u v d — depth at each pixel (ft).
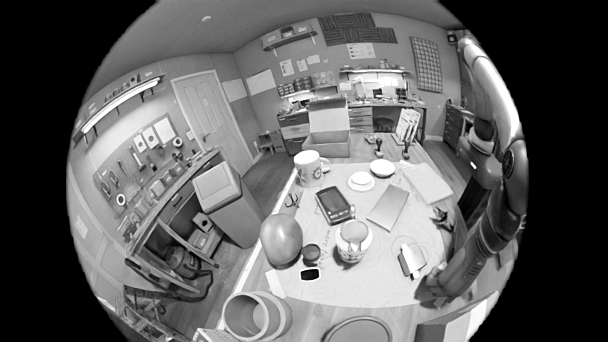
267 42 4.855
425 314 0.333
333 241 1.001
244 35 4.249
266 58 6.107
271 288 0.816
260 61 6.297
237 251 4.282
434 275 0.426
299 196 1.493
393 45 3.577
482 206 0.821
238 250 4.307
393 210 0.991
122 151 2.008
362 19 3.043
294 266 0.922
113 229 1.549
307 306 0.673
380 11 2.141
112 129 1.404
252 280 0.890
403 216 0.946
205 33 2.514
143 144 2.807
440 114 4.813
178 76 3.473
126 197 2.255
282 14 3.070
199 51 3.731
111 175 1.633
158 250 3.258
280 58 5.993
